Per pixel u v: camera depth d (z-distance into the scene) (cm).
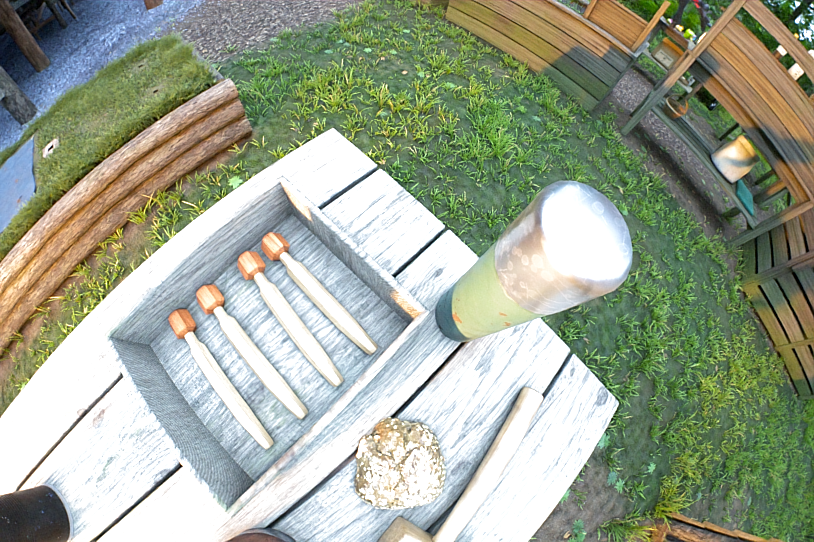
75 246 89.8
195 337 30.9
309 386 32.4
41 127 84.6
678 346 122.2
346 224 42.0
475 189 140.7
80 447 23.4
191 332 30.9
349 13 202.6
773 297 126.0
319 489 28.6
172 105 94.8
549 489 31.0
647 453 99.3
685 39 184.0
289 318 33.1
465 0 191.1
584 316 120.0
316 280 35.9
